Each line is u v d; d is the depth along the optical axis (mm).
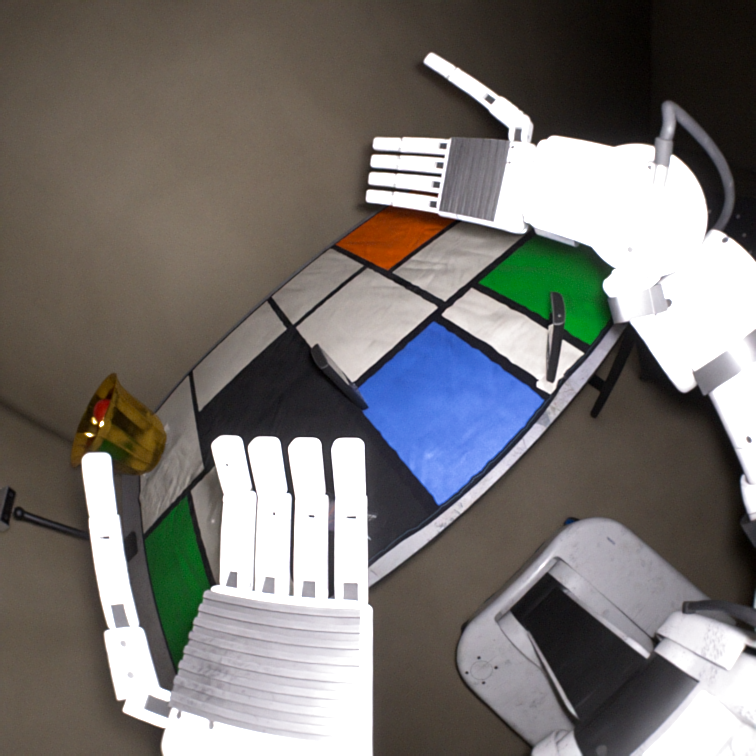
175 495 530
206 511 474
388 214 766
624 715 106
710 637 93
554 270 448
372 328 542
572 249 456
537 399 356
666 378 837
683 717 65
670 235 107
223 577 117
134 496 596
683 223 98
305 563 123
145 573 453
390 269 618
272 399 551
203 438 581
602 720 118
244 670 74
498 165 194
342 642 89
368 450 417
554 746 121
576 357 360
